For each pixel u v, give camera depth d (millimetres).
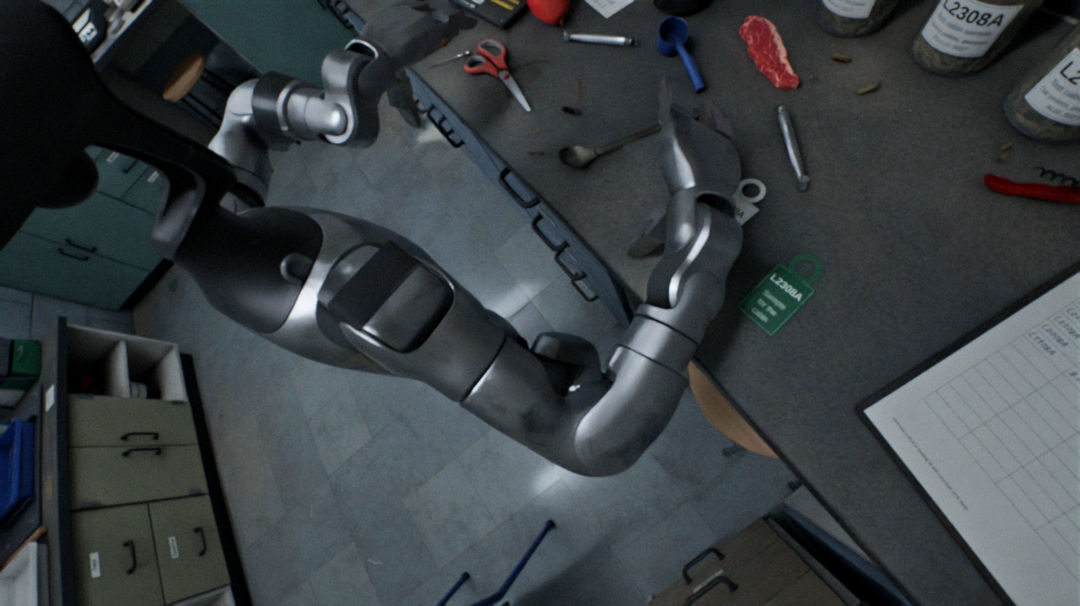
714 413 621
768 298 381
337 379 1669
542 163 515
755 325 379
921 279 342
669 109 345
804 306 369
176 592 1265
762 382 363
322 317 265
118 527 1249
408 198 1837
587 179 486
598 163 488
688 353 294
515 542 1250
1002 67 367
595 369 842
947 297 331
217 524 1599
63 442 1253
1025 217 326
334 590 1398
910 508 299
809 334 361
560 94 541
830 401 340
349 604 1364
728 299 394
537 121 539
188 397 1888
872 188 378
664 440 1202
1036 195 322
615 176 475
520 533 1254
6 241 148
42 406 1340
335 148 2156
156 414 1630
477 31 645
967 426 298
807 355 357
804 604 536
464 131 962
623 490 1197
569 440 287
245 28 1750
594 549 1172
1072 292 297
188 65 1795
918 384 317
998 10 308
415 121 496
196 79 1747
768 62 443
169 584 1264
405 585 1320
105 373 1718
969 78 375
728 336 384
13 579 1106
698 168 312
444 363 252
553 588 1175
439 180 1805
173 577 1288
